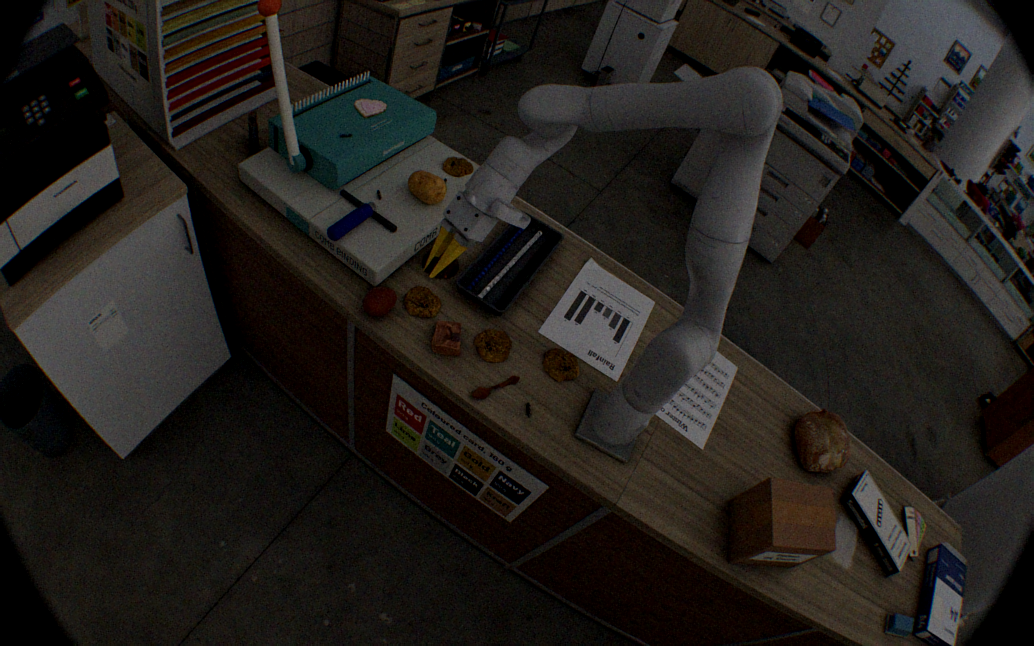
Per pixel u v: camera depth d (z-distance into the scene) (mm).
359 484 1668
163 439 1496
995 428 2778
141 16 896
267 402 1739
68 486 1210
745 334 2714
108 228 924
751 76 525
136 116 1217
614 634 1548
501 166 761
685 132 4091
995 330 4468
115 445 1252
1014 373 4035
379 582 1472
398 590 1474
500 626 1483
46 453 1193
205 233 1321
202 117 1246
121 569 1140
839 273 3526
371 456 1578
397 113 1266
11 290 723
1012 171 6857
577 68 4281
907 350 3244
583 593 1382
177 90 1098
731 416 1153
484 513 1346
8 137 559
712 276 701
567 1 5101
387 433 1360
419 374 1033
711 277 704
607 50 3955
